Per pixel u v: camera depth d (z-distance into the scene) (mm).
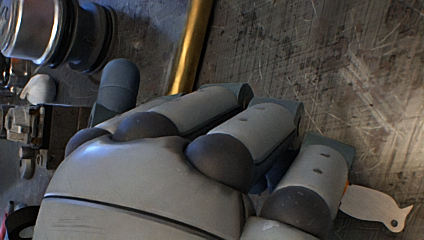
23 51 317
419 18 143
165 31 290
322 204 59
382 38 157
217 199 63
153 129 76
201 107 89
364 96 171
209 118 90
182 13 271
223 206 63
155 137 76
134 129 76
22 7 282
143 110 105
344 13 170
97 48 346
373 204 172
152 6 299
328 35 180
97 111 120
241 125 74
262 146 73
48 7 299
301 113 94
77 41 338
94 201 72
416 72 148
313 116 199
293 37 198
